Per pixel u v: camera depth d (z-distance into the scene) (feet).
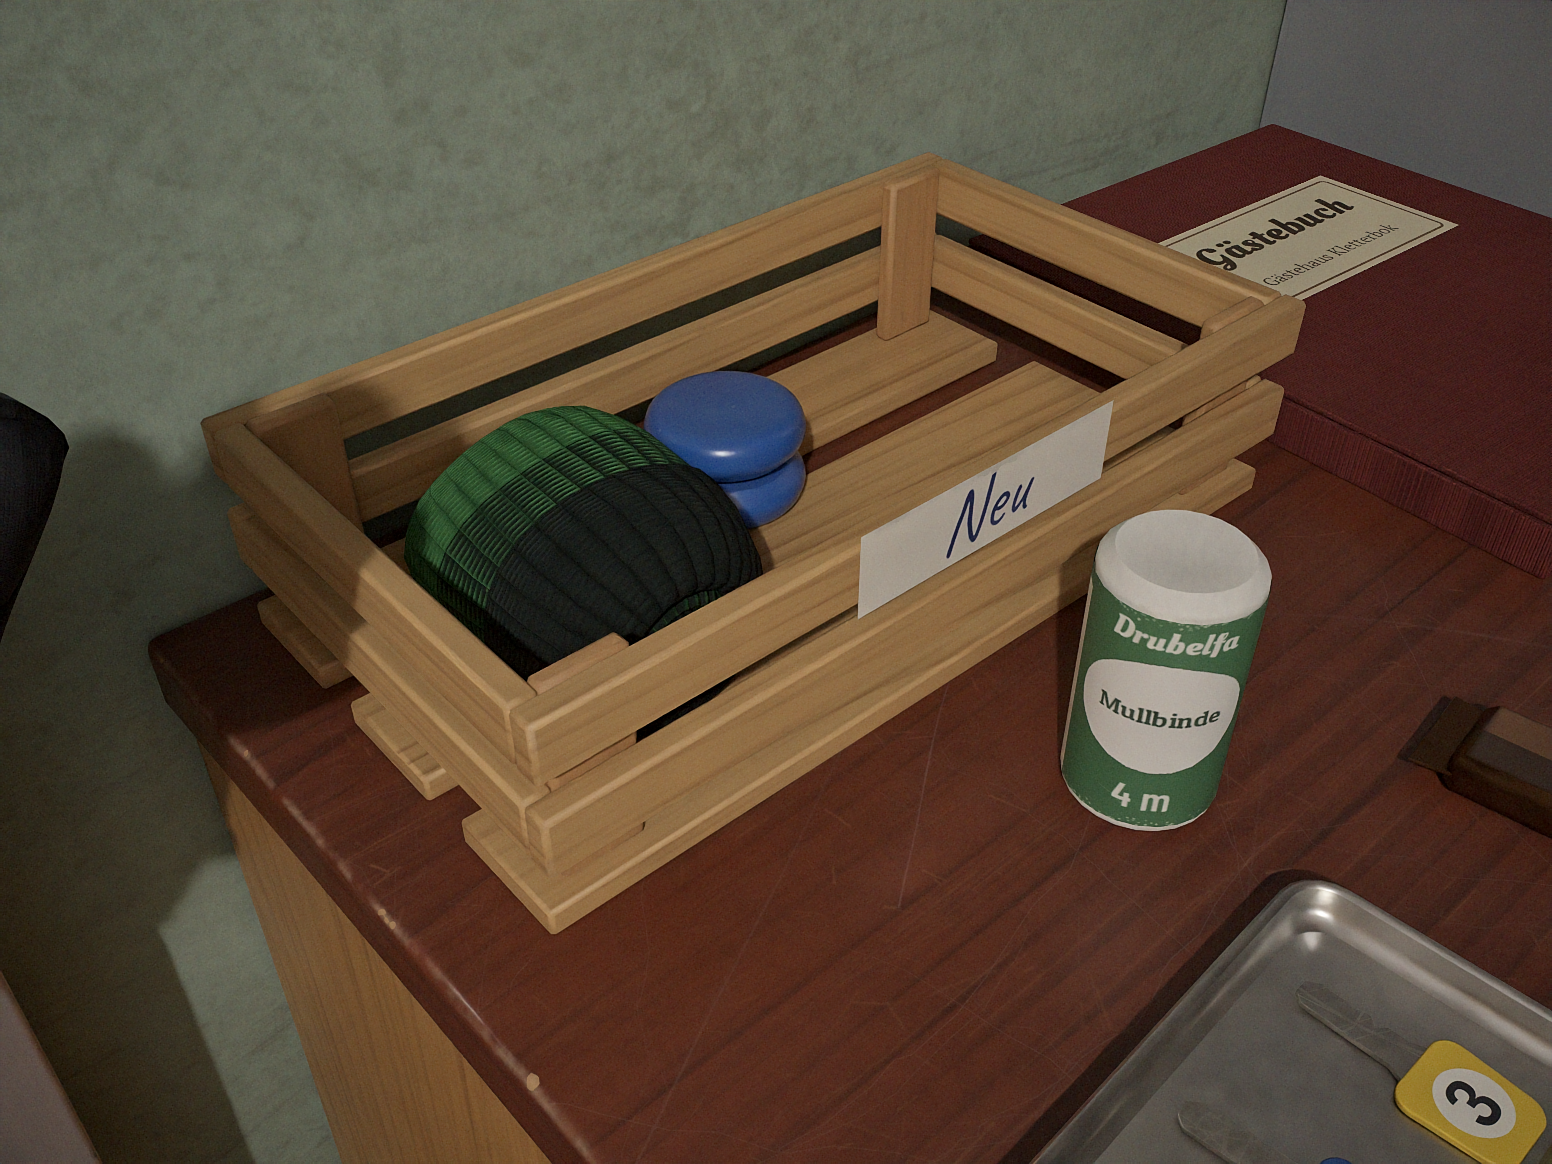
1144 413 1.419
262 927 1.784
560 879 1.207
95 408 1.359
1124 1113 1.053
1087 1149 1.030
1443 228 2.072
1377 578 1.564
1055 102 2.127
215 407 1.440
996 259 2.034
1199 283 1.599
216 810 1.680
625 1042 1.119
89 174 1.259
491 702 1.072
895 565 1.250
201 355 1.404
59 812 1.539
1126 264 1.665
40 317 1.287
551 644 1.233
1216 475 1.668
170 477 1.443
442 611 1.142
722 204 1.772
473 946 1.190
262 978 1.860
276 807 1.344
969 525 1.299
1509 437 1.647
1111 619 1.159
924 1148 1.049
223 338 1.412
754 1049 1.113
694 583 1.232
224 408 1.447
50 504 0.703
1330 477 1.715
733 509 1.347
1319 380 1.749
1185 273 1.608
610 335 1.748
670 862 1.258
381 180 1.447
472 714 1.117
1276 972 1.151
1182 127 2.387
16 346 1.285
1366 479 1.683
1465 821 1.292
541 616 1.236
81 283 1.297
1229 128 2.488
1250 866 1.252
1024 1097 1.080
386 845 1.276
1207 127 2.439
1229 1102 1.063
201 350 1.402
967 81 1.973
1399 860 1.257
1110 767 1.237
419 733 1.246
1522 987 1.156
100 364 1.342
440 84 1.442
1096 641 1.189
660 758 1.162
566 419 1.403
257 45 1.304
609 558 1.217
